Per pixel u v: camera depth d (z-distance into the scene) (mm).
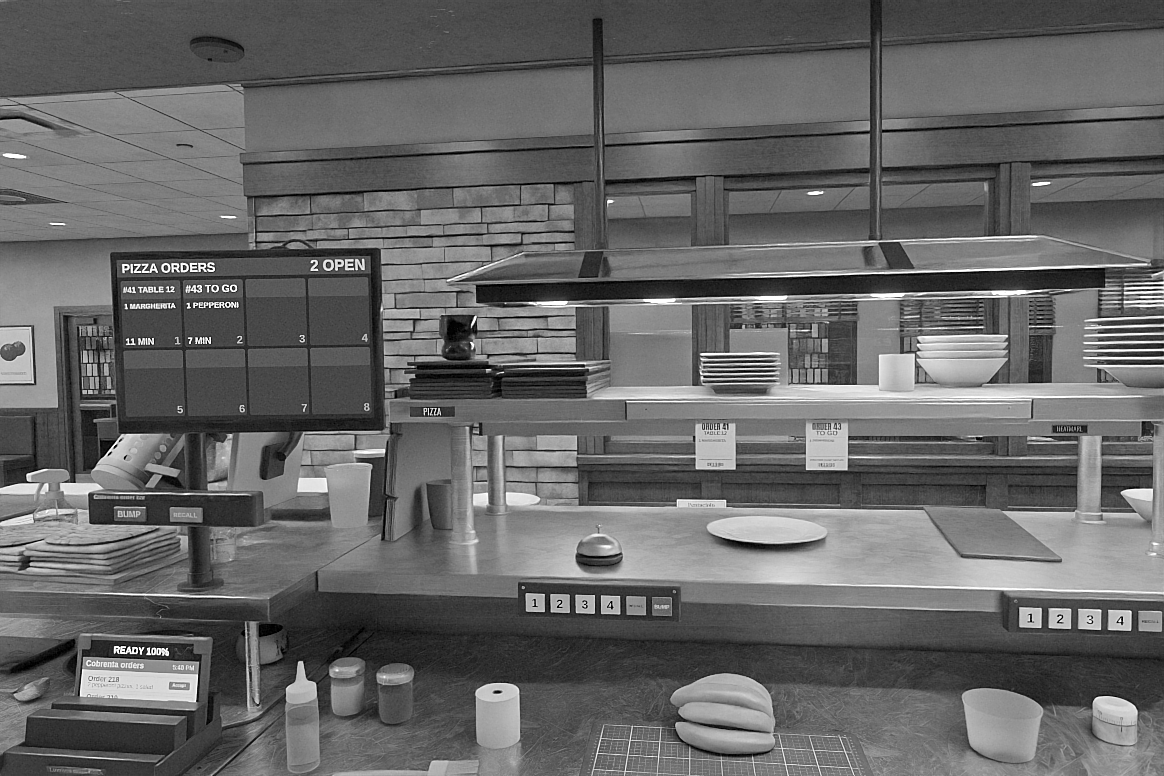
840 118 3439
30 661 1710
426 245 3712
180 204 7009
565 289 1818
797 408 1584
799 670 1625
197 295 1399
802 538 1741
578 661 1689
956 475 3441
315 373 1402
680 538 1826
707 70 3507
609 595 1488
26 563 1587
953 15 1960
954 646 1724
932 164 3365
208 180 6070
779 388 1958
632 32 2036
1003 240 1726
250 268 1395
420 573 1571
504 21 1957
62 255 9000
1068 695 1491
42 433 9136
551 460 3652
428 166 3668
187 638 1345
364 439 3798
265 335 1400
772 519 1932
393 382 3769
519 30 2013
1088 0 1886
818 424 1588
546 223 3616
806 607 1764
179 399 1408
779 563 1601
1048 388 1784
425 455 2004
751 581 1483
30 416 9093
